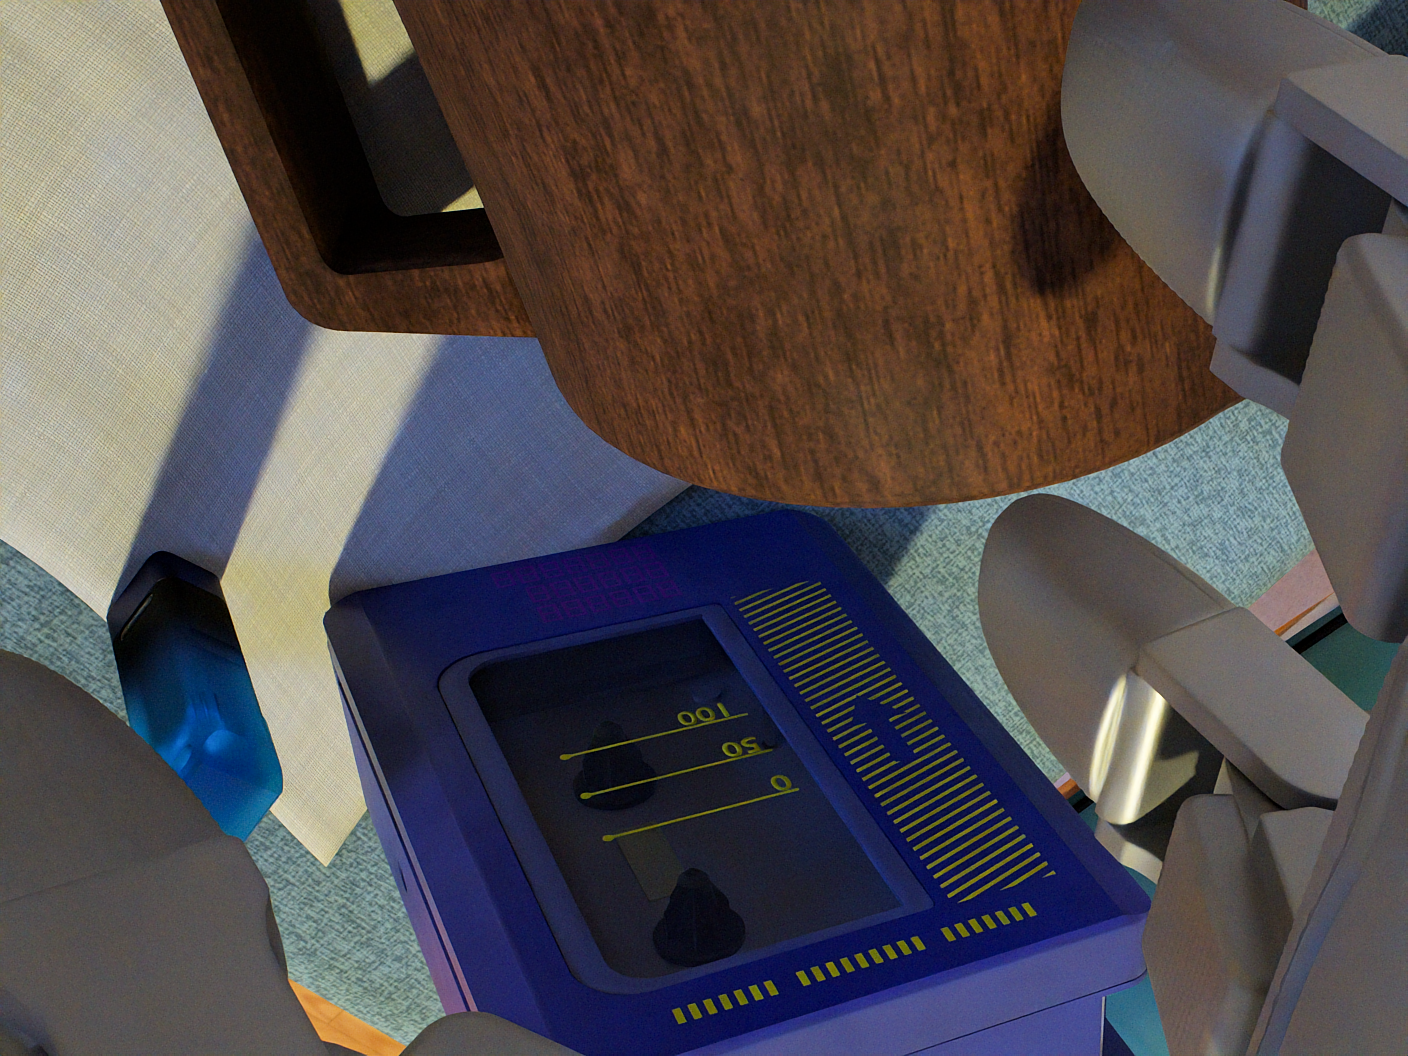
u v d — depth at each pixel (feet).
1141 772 0.632
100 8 0.876
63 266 0.922
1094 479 1.289
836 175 0.690
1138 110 0.519
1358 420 0.437
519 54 0.684
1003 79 0.680
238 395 0.992
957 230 0.715
